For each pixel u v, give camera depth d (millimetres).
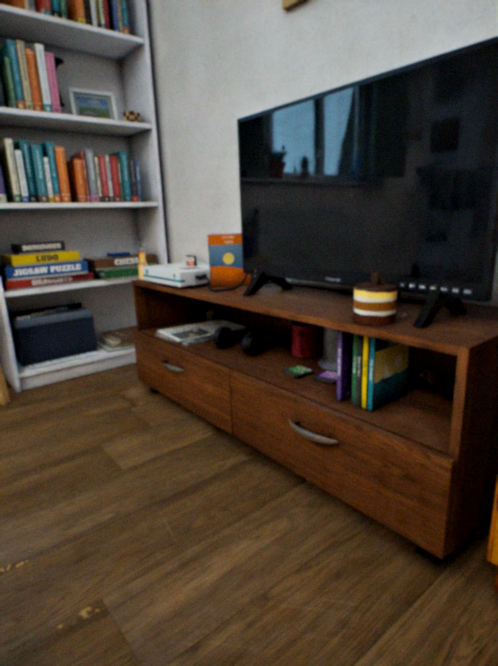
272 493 1099
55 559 908
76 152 1933
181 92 1842
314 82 1303
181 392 1499
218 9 1568
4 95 1713
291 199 1129
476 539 921
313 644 709
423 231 868
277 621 751
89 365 2015
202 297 1314
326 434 980
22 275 1788
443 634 717
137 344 1717
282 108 1094
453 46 988
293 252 1160
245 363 1295
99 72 2047
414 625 735
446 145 801
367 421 906
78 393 1793
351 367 1006
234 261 1429
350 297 1177
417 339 779
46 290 1832
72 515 1043
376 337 847
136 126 1946
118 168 1954
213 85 1670
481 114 747
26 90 1679
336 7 1199
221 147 1705
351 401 1006
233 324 1711
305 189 1086
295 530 967
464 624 733
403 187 883
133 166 1988
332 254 1059
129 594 816
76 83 1993
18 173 1707
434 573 839
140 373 1749
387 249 938
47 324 1928
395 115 867
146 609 783
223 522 1001
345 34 1193
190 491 1120
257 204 1235
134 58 1996
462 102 766
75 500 1100
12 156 1686
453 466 759
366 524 978
